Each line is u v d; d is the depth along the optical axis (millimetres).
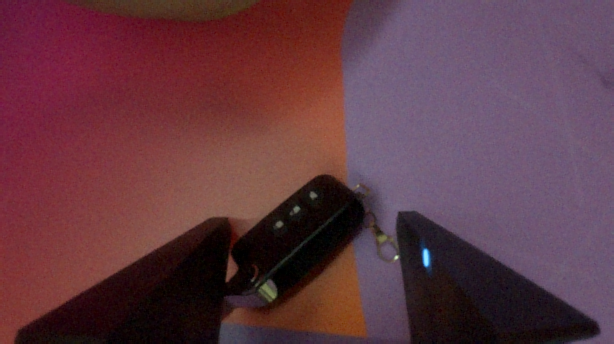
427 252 110
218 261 144
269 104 181
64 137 182
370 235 170
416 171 173
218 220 154
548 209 168
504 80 179
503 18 184
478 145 174
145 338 82
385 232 170
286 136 178
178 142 179
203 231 138
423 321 115
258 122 180
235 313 166
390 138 176
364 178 174
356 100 180
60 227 175
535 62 180
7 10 197
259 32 187
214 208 174
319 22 187
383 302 165
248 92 182
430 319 107
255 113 180
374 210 171
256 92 182
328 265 168
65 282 171
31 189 179
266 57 185
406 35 184
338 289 166
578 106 176
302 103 180
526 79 179
